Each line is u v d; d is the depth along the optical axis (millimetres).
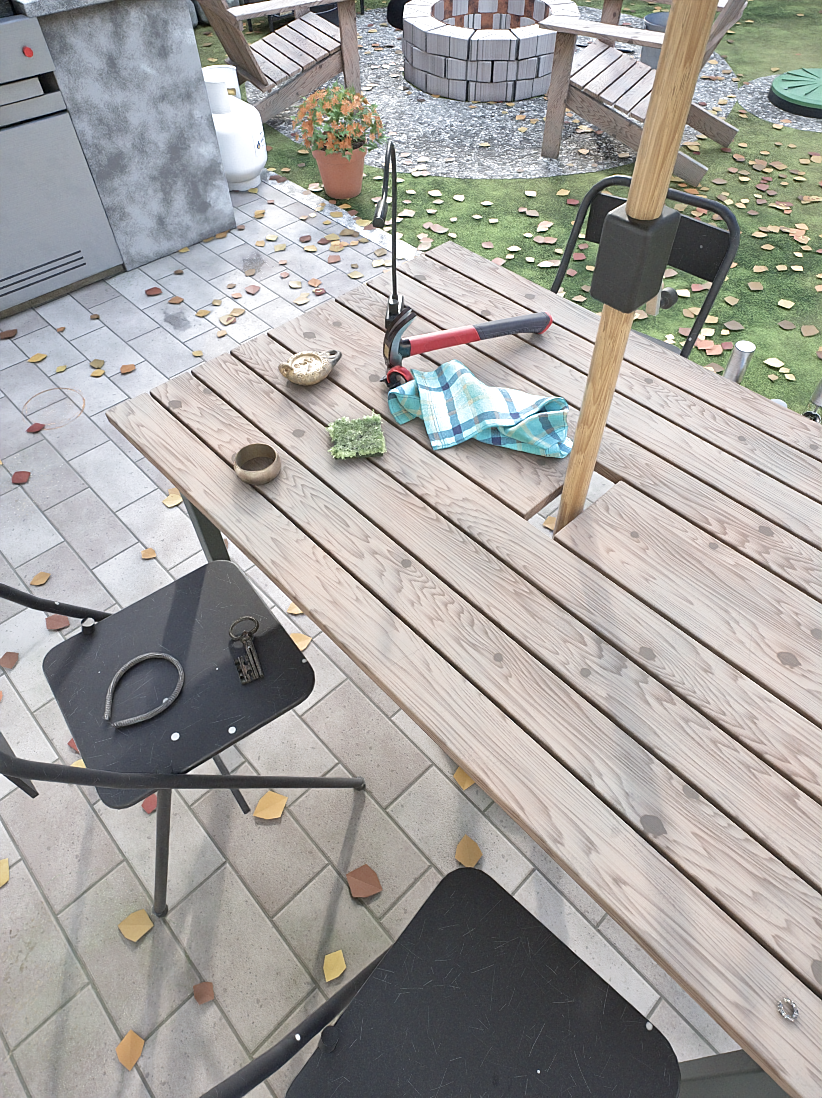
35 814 1508
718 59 4421
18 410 2355
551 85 3339
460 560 1003
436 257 1540
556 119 3428
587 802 784
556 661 897
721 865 742
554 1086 849
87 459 2202
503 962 930
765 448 1143
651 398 1227
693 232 1636
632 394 1235
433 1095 845
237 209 3252
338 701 1665
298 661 1219
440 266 1516
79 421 2318
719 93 4070
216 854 1451
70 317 2702
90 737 1135
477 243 3040
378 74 4343
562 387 1250
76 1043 1256
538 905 1384
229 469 1126
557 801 785
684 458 1131
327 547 1021
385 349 1221
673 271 2861
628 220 730
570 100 3367
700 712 859
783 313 2673
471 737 833
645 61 4249
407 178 3446
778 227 3070
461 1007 899
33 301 2737
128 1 2397
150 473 2161
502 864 1432
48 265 2664
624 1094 845
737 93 4064
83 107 2475
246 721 1149
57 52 2339
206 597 1307
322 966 1323
